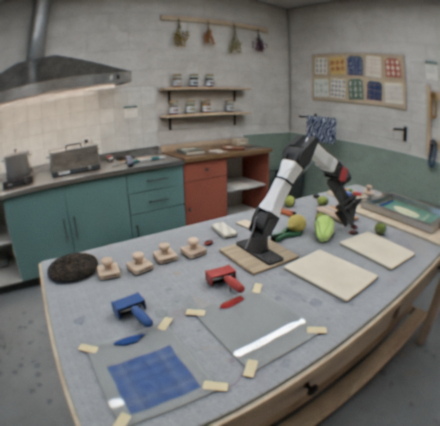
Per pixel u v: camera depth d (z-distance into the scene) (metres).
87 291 0.911
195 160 2.944
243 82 3.602
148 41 2.848
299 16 3.454
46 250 2.387
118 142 3.036
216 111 3.534
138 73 2.918
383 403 1.276
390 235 1.236
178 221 3.012
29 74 1.975
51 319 0.768
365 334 0.734
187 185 3.018
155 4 2.719
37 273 2.388
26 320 1.998
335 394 1.170
